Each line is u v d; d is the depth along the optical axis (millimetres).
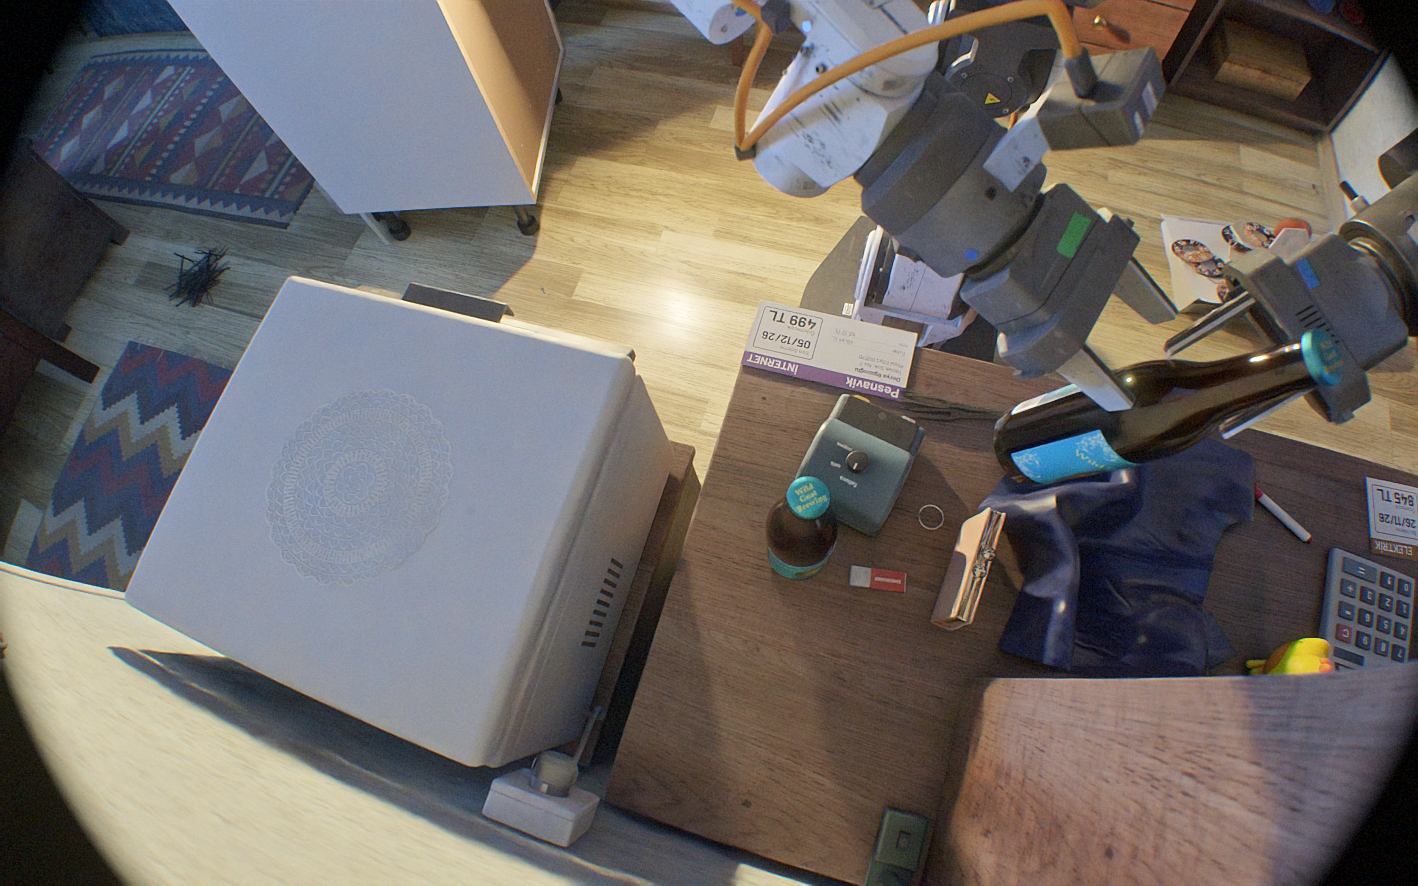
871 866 630
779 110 358
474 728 526
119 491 1674
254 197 2032
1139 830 303
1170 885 262
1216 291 1532
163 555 599
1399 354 1560
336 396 649
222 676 657
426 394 643
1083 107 266
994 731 559
